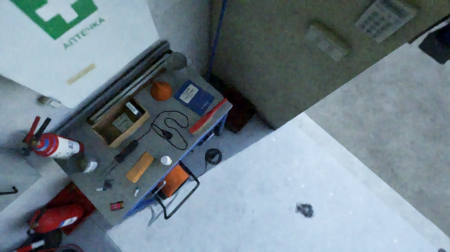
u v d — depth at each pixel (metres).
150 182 1.153
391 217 2.040
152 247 1.868
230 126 2.094
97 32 0.671
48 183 1.459
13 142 0.986
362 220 2.019
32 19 0.509
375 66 2.458
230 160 2.096
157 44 1.287
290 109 1.655
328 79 1.137
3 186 0.863
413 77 2.448
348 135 2.227
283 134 2.193
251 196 2.021
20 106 0.882
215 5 1.381
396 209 2.062
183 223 1.930
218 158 2.095
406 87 2.410
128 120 1.218
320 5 0.871
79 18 0.595
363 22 0.770
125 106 1.218
